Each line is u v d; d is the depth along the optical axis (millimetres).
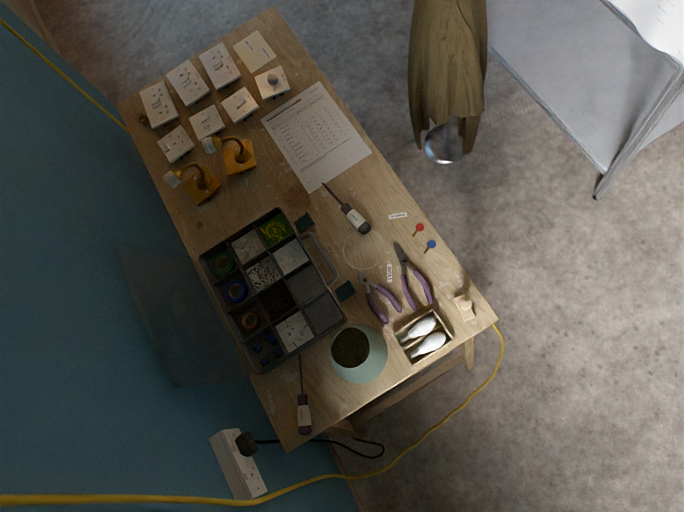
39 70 1342
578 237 1971
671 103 1375
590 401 1790
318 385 1195
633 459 1712
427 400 1897
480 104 1665
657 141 2025
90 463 664
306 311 1231
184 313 1288
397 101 2312
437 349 1144
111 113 1750
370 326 1208
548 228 2004
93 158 1332
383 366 1169
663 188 1965
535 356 1870
